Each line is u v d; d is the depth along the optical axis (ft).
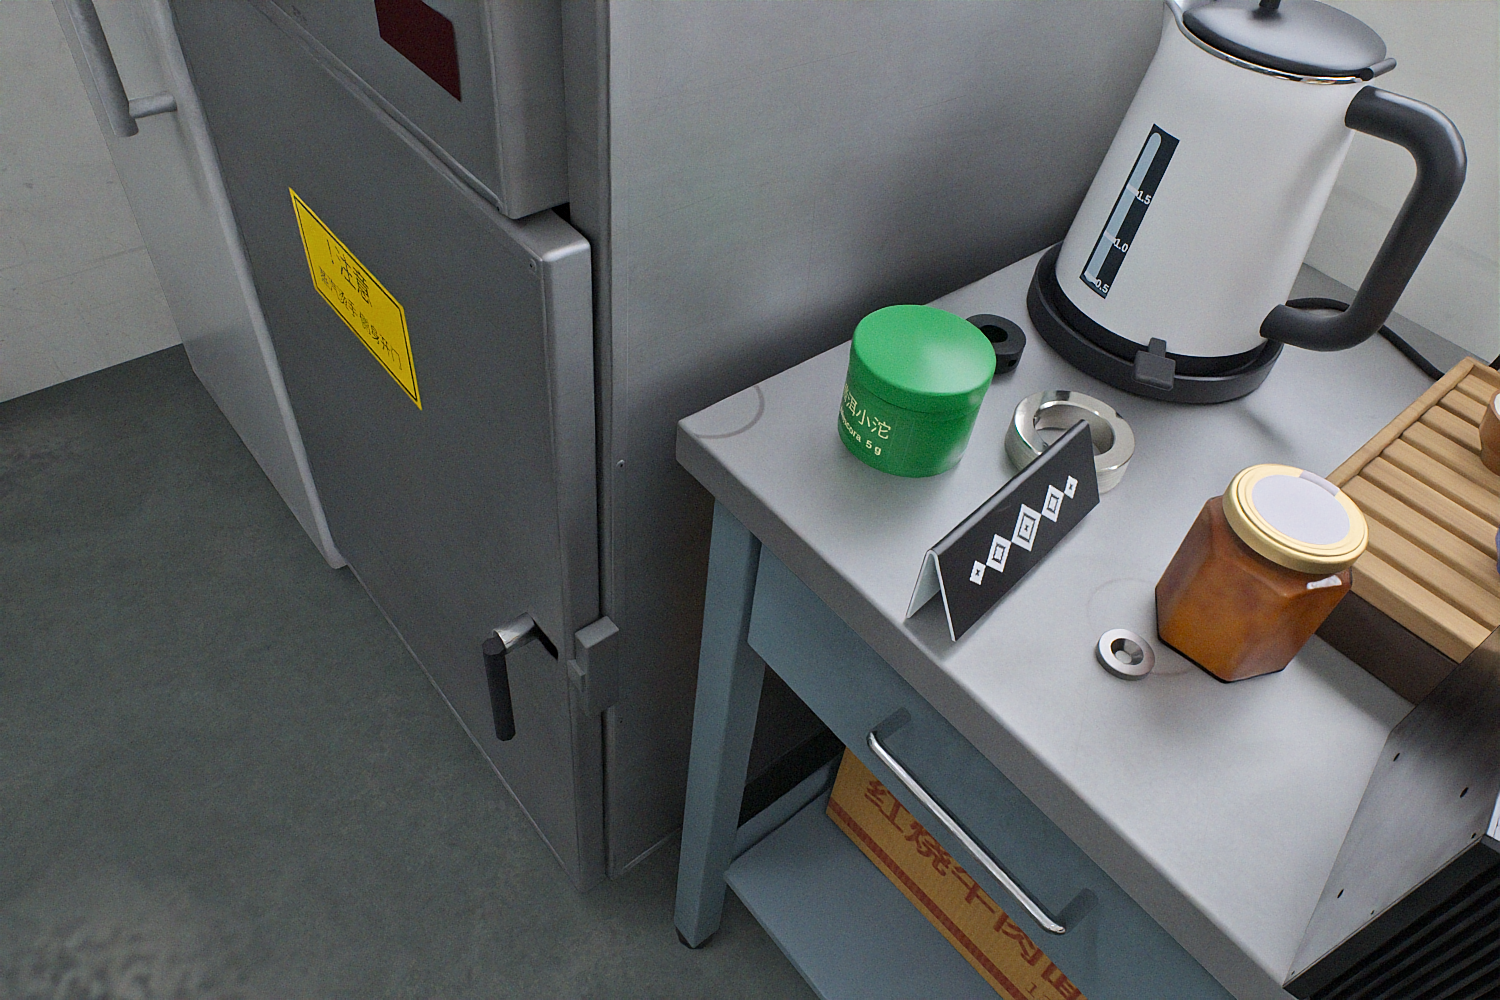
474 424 2.418
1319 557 1.559
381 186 2.231
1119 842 1.576
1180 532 2.018
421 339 2.459
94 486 5.330
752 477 2.024
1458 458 1.999
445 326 2.289
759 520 2.026
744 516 2.066
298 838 4.149
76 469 5.400
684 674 3.070
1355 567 1.742
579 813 3.232
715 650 2.611
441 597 3.437
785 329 2.320
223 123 3.045
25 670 4.568
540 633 2.717
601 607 2.595
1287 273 2.162
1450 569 1.788
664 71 1.663
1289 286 2.216
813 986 3.361
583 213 1.815
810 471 2.049
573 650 2.604
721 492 2.099
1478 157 2.371
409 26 1.770
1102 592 1.894
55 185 5.210
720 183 1.902
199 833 4.130
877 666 2.036
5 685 4.510
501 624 2.985
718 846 3.370
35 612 4.778
